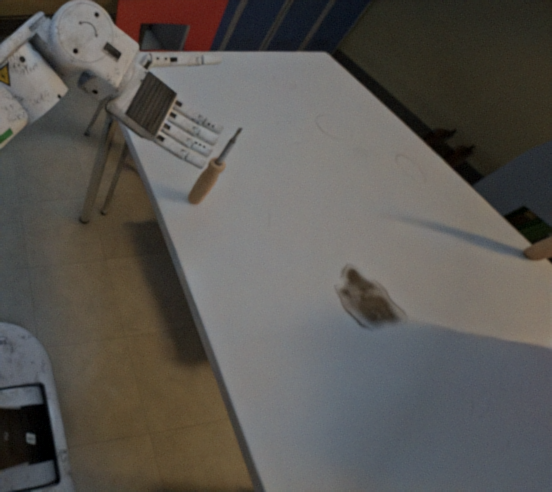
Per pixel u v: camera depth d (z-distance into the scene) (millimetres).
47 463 689
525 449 394
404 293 527
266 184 662
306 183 666
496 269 553
